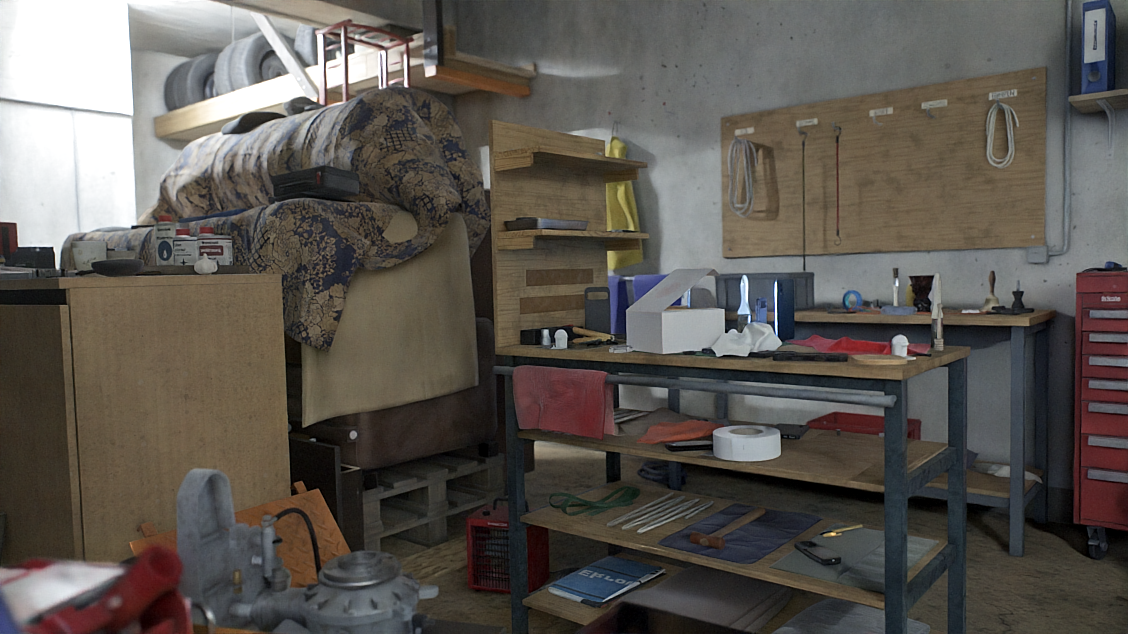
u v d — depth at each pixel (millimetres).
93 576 965
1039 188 3194
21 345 1991
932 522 3270
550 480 4079
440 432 3103
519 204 2324
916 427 3391
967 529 3173
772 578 1799
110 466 1960
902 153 3516
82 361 1905
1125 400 2674
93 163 5263
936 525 3231
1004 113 3257
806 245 3816
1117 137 3035
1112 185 3053
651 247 4386
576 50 4632
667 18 4238
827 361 1725
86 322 1911
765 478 4015
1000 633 2279
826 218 3747
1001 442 3348
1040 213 3197
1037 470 3197
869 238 3628
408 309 2967
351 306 2777
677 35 4206
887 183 3564
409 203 2962
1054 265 3189
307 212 2583
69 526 1904
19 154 4943
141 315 2018
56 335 1883
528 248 2184
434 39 4294
